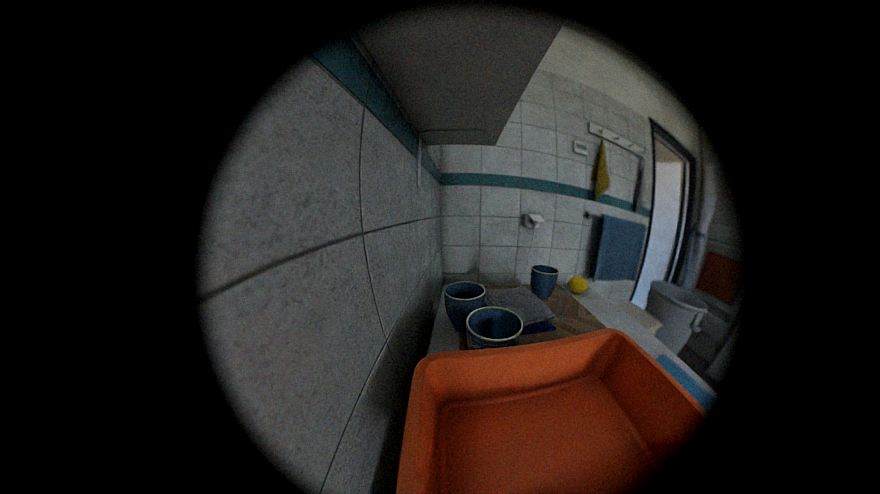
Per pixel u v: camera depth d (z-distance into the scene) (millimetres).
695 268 895
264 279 51
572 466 91
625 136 614
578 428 132
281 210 59
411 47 78
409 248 332
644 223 829
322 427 68
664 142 638
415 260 382
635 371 135
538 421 152
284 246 65
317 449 53
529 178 739
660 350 211
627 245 779
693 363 688
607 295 1017
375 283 193
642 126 563
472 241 843
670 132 537
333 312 113
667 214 1077
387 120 164
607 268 829
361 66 74
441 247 841
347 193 125
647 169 684
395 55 84
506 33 63
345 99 80
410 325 331
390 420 177
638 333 276
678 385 76
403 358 273
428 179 471
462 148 677
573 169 719
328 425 74
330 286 112
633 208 792
